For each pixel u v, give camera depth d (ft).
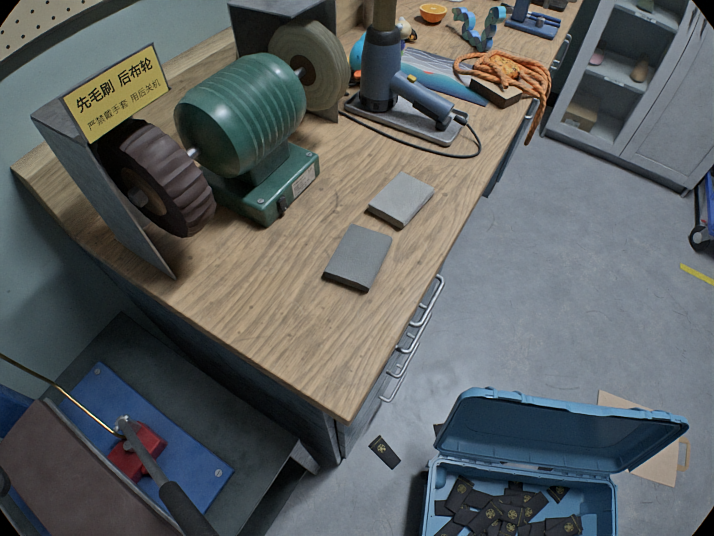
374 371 1.462
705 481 3.502
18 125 1.474
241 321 1.573
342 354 1.499
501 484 3.544
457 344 4.513
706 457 3.666
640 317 4.741
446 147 2.247
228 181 1.841
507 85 2.423
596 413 2.453
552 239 5.471
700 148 5.312
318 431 2.220
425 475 3.456
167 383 2.184
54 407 1.660
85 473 1.443
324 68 1.823
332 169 2.117
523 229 5.568
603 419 2.755
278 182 1.841
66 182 1.651
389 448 3.827
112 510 1.370
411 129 2.272
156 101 1.893
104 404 2.044
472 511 3.360
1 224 1.593
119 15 1.645
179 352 3.452
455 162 2.170
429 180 2.079
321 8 1.811
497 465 3.219
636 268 5.201
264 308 1.610
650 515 3.377
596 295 4.931
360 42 2.471
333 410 1.376
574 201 5.939
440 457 3.261
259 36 1.929
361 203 1.971
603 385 4.222
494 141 2.293
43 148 1.579
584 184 6.182
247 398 3.372
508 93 2.459
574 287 4.999
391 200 1.897
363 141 2.264
